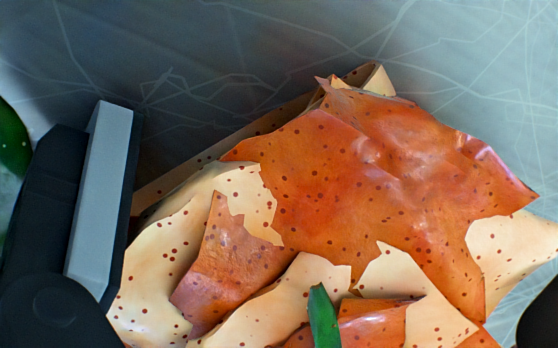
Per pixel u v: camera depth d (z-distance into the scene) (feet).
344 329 0.472
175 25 0.509
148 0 0.499
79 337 0.364
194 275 0.462
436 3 0.531
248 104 0.541
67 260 0.402
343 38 0.531
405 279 0.478
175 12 0.505
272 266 0.473
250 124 0.547
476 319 0.502
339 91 0.464
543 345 0.561
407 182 0.461
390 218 0.471
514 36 0.551
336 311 0.479
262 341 0.478
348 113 0.452
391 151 0.462
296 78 0.538
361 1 0.522
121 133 0.463
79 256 0.397
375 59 0.542
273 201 0.467
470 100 0.567
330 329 0.460
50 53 0.503
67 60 0.507
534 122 0.584
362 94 0.467
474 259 0.505
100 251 0.404
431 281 0.492
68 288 0.378
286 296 0.467
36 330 0.357
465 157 0.483
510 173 0.481
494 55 0.555
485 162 0.483
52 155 0.452
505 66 0.560
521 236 0.510
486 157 0.479
